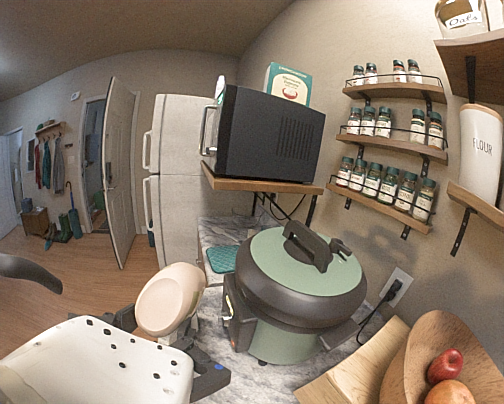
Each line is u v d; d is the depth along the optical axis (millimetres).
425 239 286
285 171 554
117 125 1265
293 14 657
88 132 1991
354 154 508
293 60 773
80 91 1080
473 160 83
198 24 997
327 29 469
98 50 747
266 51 1093
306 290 242
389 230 395
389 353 174
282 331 247
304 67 695
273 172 539
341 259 327
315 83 643
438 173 247
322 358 332
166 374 52
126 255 1703
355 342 370
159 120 834
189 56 1613
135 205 2098
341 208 572
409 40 150
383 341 209
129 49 1136
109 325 75
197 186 1077
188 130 925
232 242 881
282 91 497
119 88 1038
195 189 1079
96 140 2267
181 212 1098
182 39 1268
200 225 1001
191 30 1099
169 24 879
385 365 150
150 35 989
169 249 1158
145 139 863
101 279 1261
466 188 110
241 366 307
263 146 494
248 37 1309
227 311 353
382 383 100
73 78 852
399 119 332
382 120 348
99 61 1006
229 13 846
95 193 2588
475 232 129
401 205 323
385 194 359
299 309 226
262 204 1183
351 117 447
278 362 290
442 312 133
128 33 750
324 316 218
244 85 1619
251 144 479
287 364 292
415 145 262
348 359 190
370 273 442
